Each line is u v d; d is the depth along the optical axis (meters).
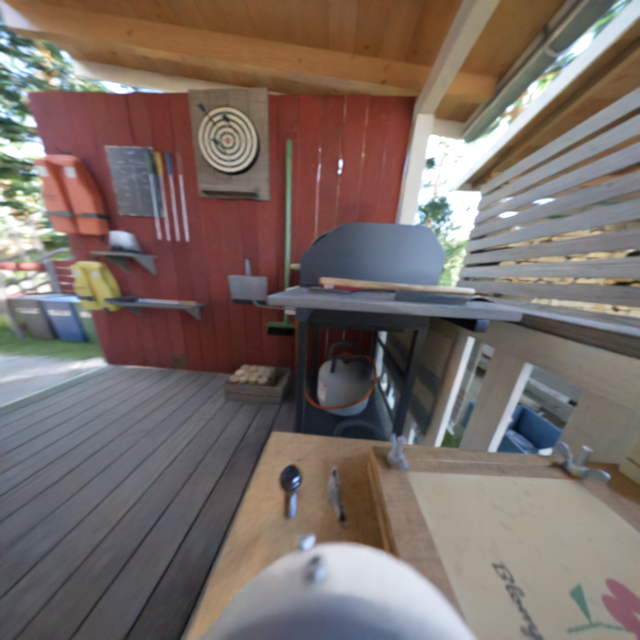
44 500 0.665
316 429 0.927
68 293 2.230
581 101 1.161
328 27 0.854
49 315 1.899
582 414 0.270
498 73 0.914
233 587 0.120
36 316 1.913
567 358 0.284
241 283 1.249
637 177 0.871
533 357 0.331
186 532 0.605
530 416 1.022
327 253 0.552
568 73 1.062
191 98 1.012
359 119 1.007
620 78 1.087
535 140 1.502
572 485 0.160
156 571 0.524
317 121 1.020
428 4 0.734
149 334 1.459
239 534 0.144
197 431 0.982
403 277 0.558
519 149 1.524
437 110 1.152
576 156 1.110
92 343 1.975
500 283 1.550
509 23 0.746
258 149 1.046
